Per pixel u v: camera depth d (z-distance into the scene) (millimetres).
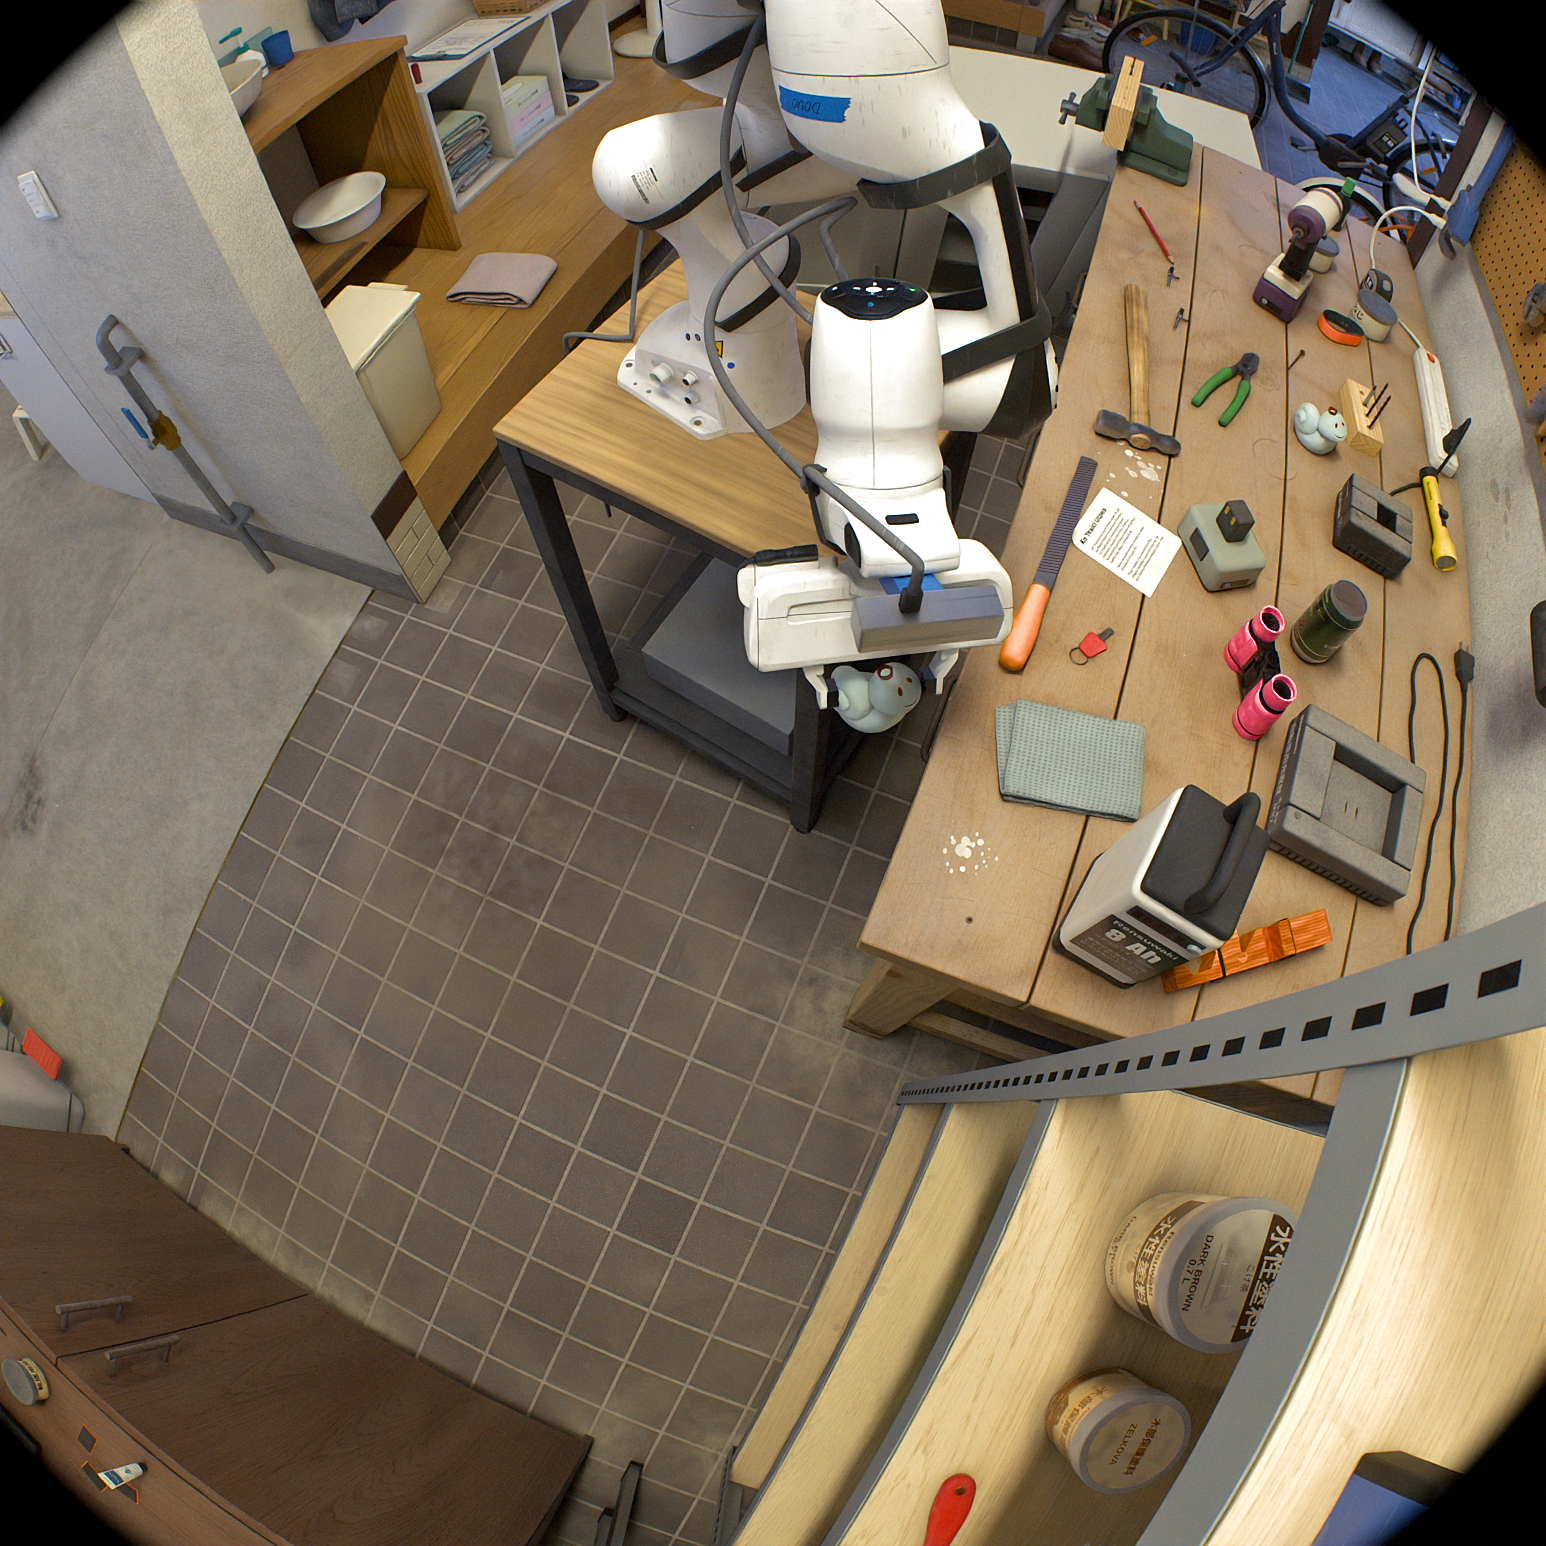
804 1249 1425
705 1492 1248
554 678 1806
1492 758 763
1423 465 949
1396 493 928
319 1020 1572
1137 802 782
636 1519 1223
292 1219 1431
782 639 663
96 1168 1217
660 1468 1268
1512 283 738
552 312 1845
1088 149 1392
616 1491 1247
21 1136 1095
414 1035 1564
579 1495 1242
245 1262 1272
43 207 838
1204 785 797
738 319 823
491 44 1696
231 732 1787
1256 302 1048
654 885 1658
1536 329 684
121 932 1629
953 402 606
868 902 1639
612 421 984
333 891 1661
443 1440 1012
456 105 1921
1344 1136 245
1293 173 2612
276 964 1610
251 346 1133
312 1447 802
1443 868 758
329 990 1593
